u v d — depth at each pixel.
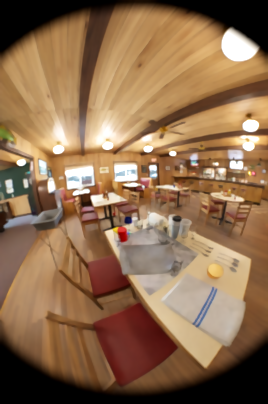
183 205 3.721
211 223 2.095
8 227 1.796
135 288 0.380
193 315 0.177
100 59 0.316
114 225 2.570
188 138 2.790
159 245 0.714
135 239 0.826
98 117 1.535
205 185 5.389
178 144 3.294
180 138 2.908
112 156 5.006
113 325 0.279
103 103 1.116
